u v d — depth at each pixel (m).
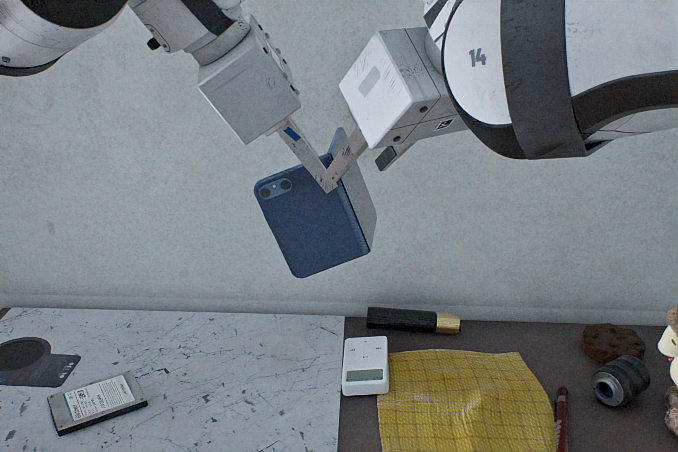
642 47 0.249
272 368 0.844
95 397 0.776
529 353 0.883
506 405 0.785
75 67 0.833
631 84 0.256
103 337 0.906
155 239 0.931
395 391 0.807
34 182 0.902
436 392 0.806
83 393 0.783
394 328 0.913
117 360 0.858
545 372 0.846
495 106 0.297
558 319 0.958
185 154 0.875
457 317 0.911
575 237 0.902
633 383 0.770
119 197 0.906
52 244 0.941
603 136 0.316
